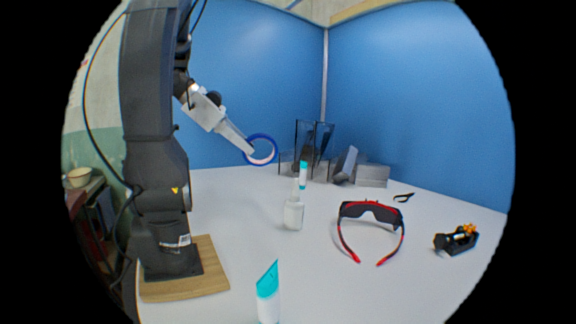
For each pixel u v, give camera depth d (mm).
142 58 100
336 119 1099
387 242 329
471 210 417
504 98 278
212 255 256
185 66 325
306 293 213
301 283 233
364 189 669
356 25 877
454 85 510
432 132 627
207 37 710
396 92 753
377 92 842
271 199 545
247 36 816
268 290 134
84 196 496
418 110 672
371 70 853
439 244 261
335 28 1015
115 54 763
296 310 183
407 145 733
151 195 173
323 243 337
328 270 261
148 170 157
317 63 1098
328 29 1066
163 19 90
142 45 94
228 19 738
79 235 359
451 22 416
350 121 1009
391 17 682
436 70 567
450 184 563
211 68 760
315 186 688
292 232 374
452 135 550
